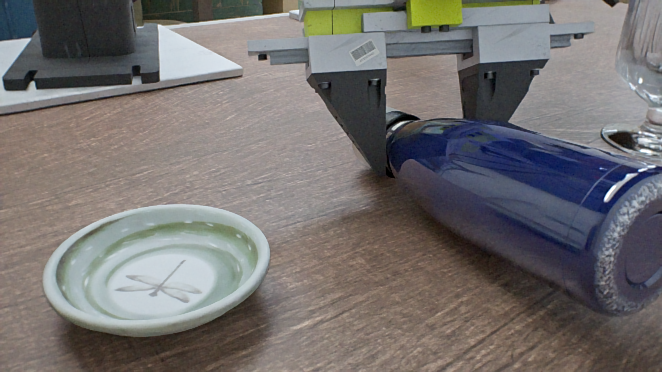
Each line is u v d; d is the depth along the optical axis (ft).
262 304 0.905
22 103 1.601
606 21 2.890
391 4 1.097
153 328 0.744
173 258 0.959
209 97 1.754
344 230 1.102
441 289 0.948
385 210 1.173
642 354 0.826
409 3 1.067
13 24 4.978
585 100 1.808
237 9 13.482
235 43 2.338
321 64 1.081
